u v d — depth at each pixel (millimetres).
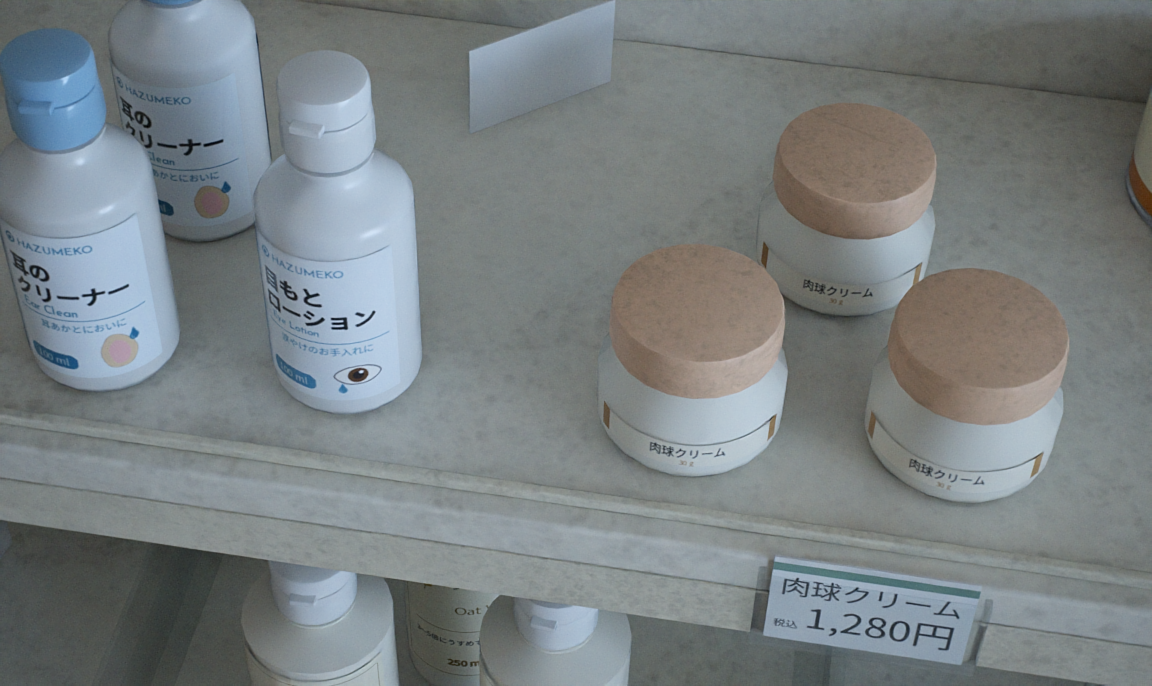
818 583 551
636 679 830
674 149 672
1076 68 693
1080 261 638
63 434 573
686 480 567
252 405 583
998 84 703
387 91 690
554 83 682
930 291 556
